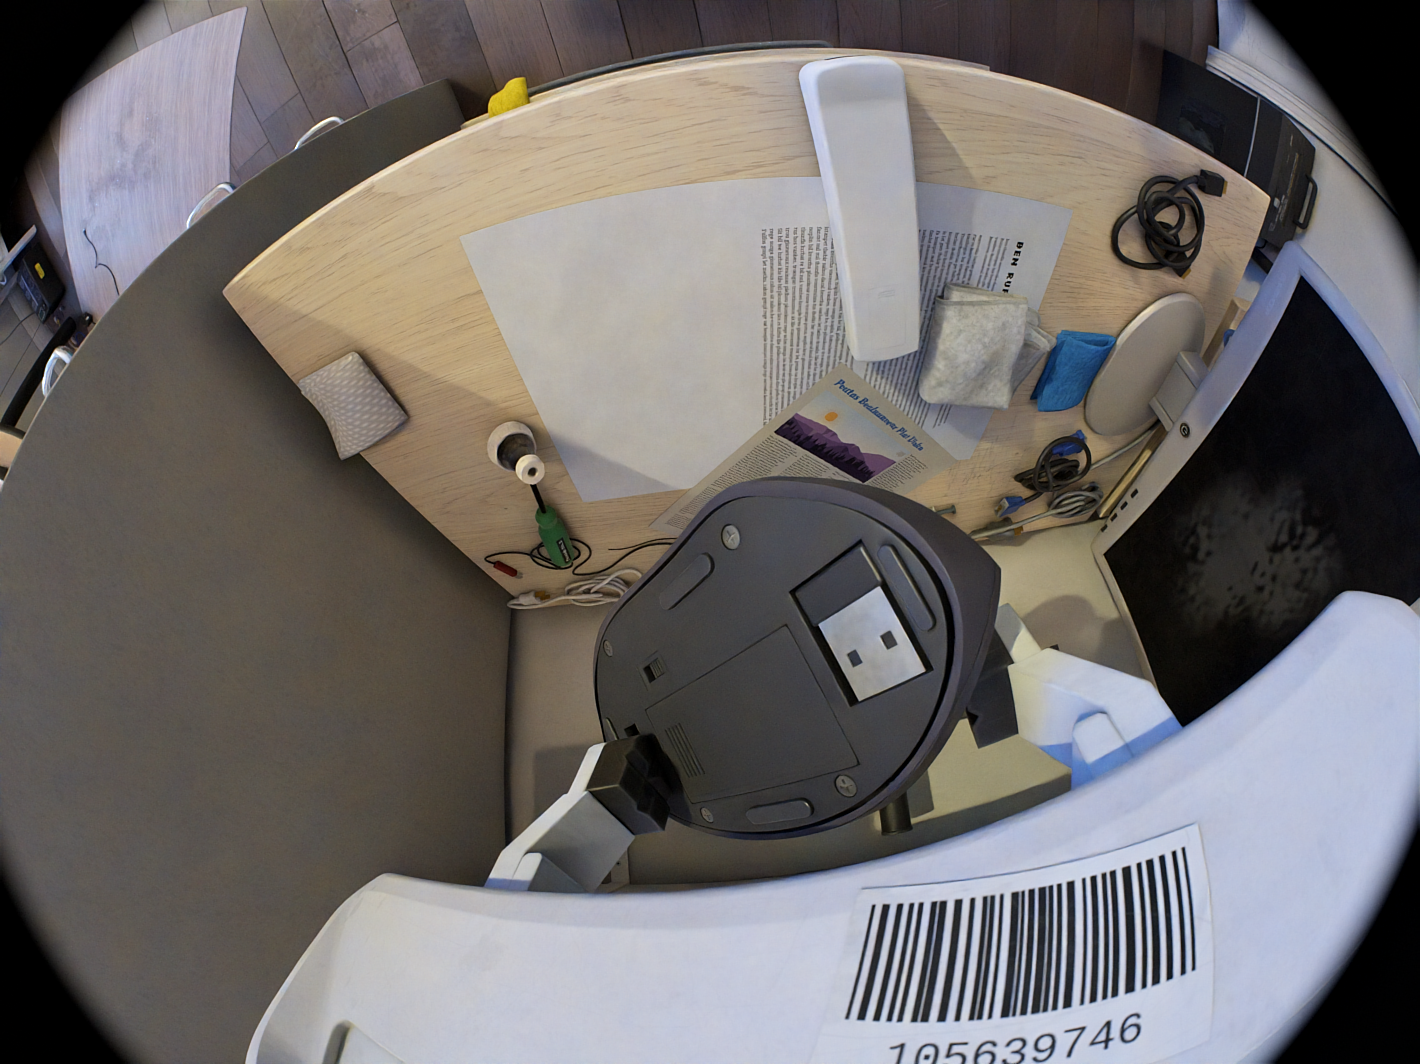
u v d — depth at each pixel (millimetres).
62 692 78
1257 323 164
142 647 154
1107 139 157
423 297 265
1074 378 346
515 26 454
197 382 211
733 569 78
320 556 351
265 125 421
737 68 165
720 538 80
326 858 264
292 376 289
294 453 325
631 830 97
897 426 423
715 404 389
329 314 254
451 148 183
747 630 78
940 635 53
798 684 71
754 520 73
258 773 230
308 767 283
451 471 425
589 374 348
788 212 246
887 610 59
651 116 189
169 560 188
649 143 203
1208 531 288
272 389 295
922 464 476
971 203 229
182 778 159
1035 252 253
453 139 179
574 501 489
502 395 355
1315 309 93
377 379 308
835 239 250
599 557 594
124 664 136
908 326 292
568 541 523
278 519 303
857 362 356
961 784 512
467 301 276
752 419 407
